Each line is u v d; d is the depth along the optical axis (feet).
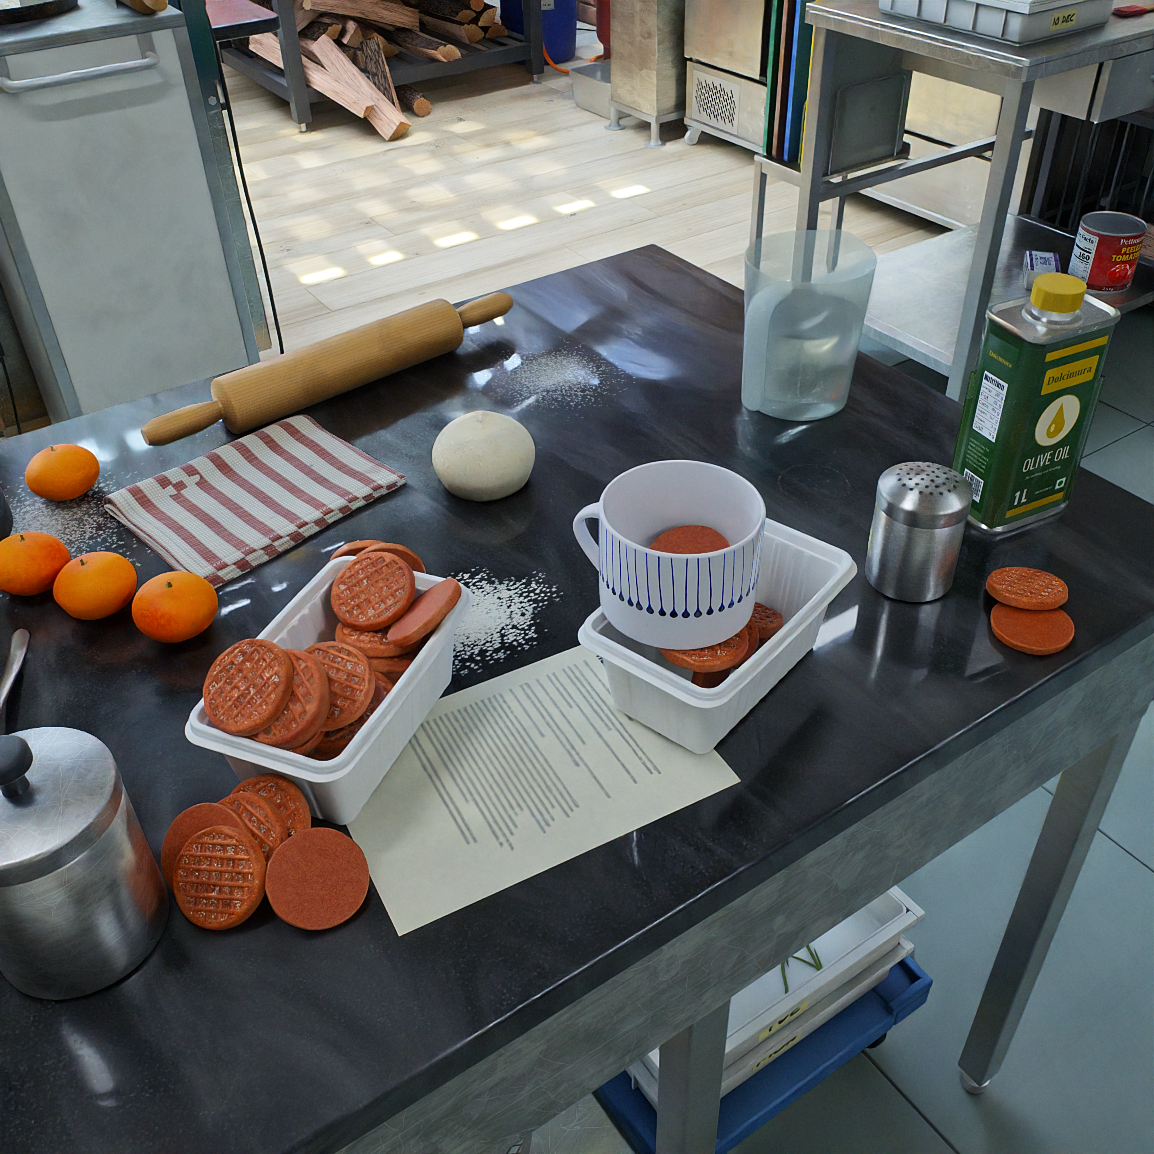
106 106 6.406
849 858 2.683
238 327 7.535
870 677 2.665
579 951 2.113
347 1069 1.943
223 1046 1.981
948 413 3.589
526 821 2.354
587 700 2.626
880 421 3.561
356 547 2.798
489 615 2.869
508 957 2.107
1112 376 9.492
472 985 2.063
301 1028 2.005
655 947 2.203
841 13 7.911
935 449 3.427
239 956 2.121
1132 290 9.272
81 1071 1.950
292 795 2.238
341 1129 1.892
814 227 9.113
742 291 4.323
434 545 3.108
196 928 2.171
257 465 3.405
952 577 2.879
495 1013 2.019
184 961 2.115
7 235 6.445
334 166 14.024
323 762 2.150
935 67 8.463
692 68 13.771
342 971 2.092
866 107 9.102
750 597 2.384
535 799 2.399
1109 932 5.358
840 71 8.751
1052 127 10.269
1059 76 7.667
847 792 2.395
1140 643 3.063
